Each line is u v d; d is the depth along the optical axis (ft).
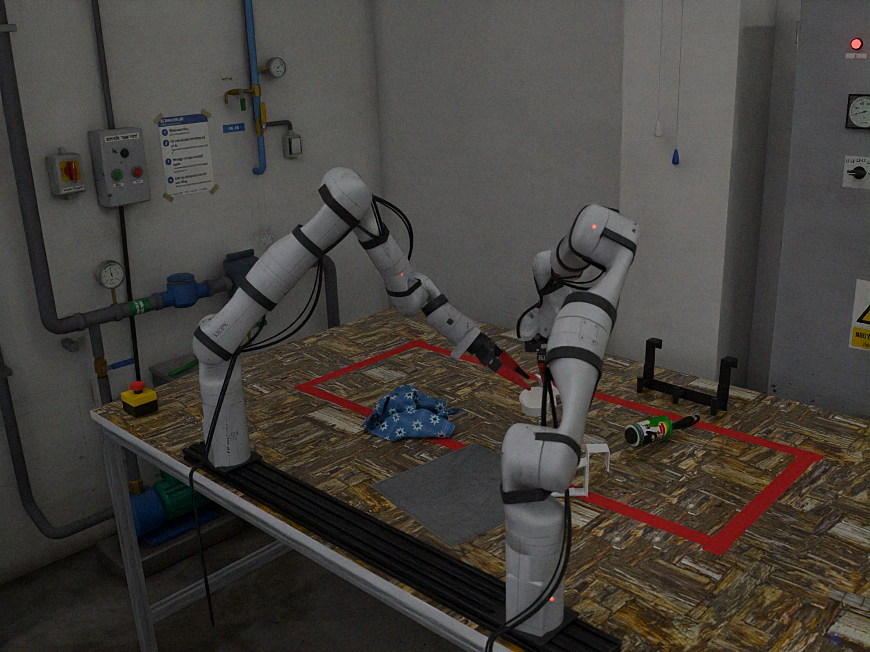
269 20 11.023
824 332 7.897
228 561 10.293
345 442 6.743
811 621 4.483
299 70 11.520
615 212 4.734
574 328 4.338
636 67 8.643
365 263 13.109
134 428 7.112
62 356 9.939
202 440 6.857
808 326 7.992
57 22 9.116
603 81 9.884
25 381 9.676
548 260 5.695
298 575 9.981
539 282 5.775
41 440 9.952
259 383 7.972
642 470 6.141
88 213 9.820
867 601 4.614
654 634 4.451
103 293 10.154
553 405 4.505
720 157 8.260
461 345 6.310
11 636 9.015
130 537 7.922
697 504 5.668
